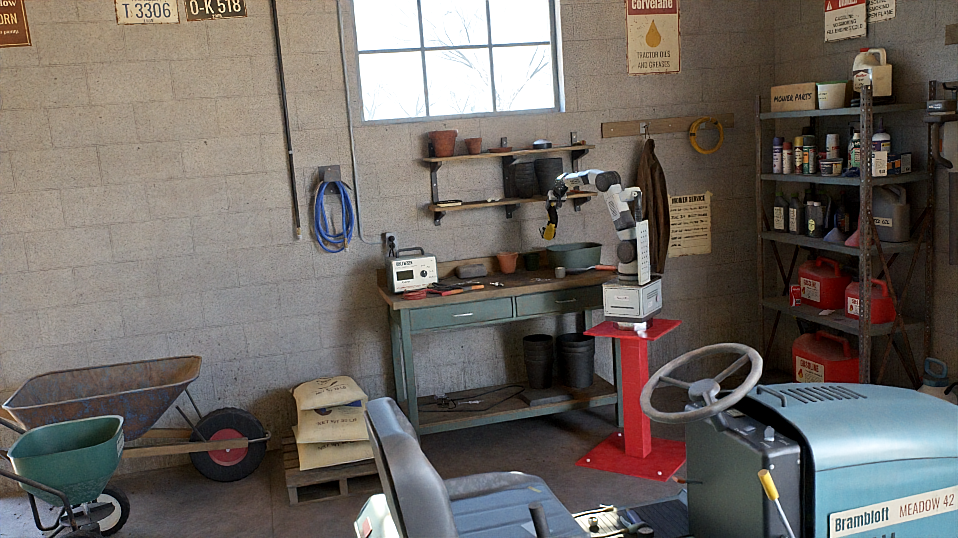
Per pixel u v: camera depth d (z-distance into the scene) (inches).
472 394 189.60
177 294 176.14
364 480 166.01
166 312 176.07
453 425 174.45
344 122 179.74
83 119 166.50
